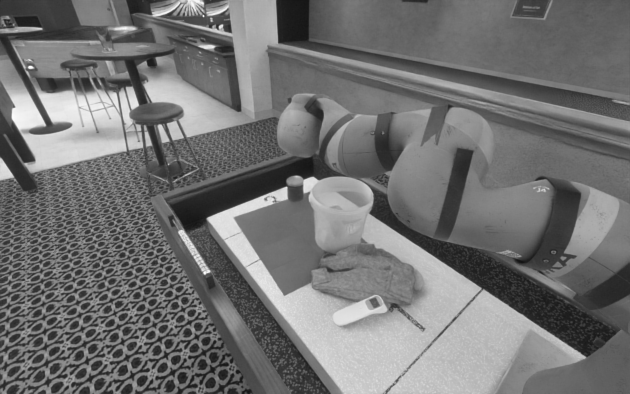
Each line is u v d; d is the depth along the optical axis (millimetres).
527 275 823
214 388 1269
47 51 4343
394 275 807
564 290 780
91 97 4630
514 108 1801
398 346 694
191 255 793
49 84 4670
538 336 709
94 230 2080
